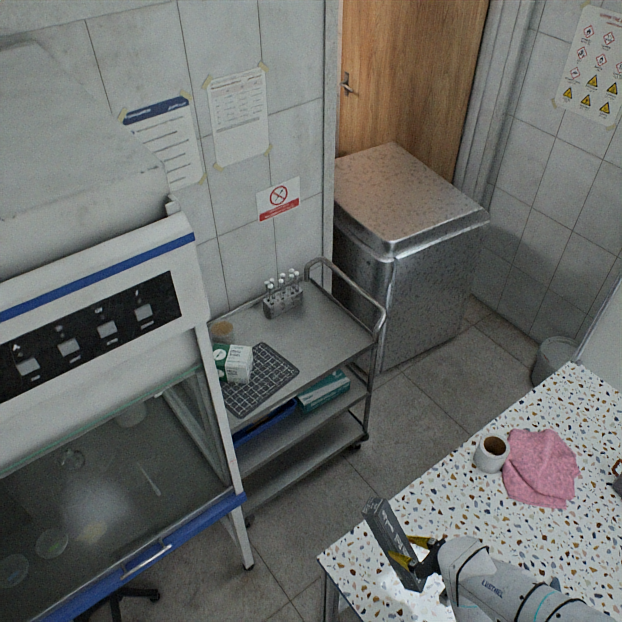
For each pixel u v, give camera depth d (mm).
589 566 1661
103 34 1392
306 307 2277
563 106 2477
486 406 2962
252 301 2267
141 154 952
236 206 2005
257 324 2208
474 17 2462
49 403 1093
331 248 2488
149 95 1559
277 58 1746
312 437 2603
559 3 2289
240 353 1977
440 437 2827
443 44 2667
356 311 2815
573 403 2069
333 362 2078
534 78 2530
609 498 1811
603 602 1592
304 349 2120
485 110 2694
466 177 2991
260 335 2167
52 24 1310
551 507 1780
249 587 2319
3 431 1062
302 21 1723
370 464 2718
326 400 2336
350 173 2759
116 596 2200
